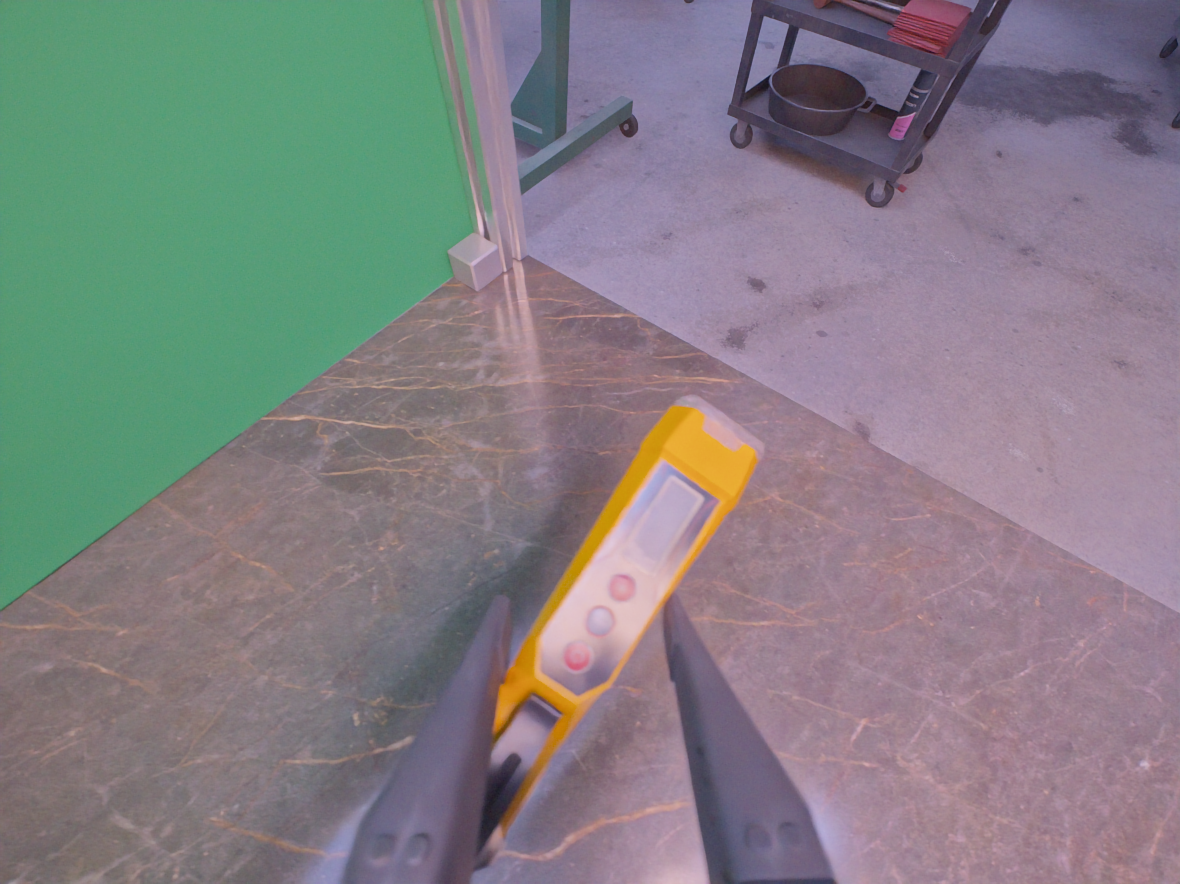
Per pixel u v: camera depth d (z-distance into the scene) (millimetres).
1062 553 299
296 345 322
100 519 281
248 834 221
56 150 193
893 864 222
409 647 262
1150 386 1534
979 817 232
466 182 356
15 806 224
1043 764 243
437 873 91
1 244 195
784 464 324
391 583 278
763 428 338
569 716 146
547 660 143
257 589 275
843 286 1721
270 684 251
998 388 1513
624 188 1970
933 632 274
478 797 114
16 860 214
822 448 331
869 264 1783
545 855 220
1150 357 1595
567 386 351
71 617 265
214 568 280
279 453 318
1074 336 1632
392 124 295
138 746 236
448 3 262
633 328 381
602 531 154
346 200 297
